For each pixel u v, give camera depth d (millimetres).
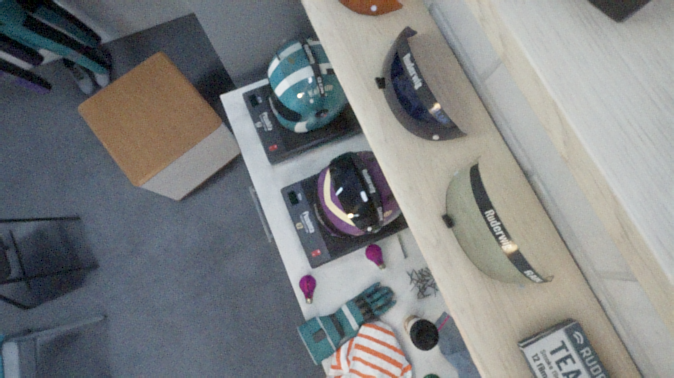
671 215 180
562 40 206
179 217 1920
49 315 1789
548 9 211
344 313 962
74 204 1934
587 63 202
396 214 811
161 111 1585
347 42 619
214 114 1587
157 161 1525
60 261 1857
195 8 910
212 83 2127
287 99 863
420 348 828
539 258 527
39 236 1889
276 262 1864
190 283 1834
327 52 623
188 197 1949
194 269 1852
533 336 494
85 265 1853
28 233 1892
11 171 1978
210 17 958
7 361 1323
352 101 591
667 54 204
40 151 2009
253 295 1821
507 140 574
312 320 950
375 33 624
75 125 2051
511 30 208
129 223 1910
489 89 565
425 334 827
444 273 521
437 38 622
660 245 176
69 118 2062
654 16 211
